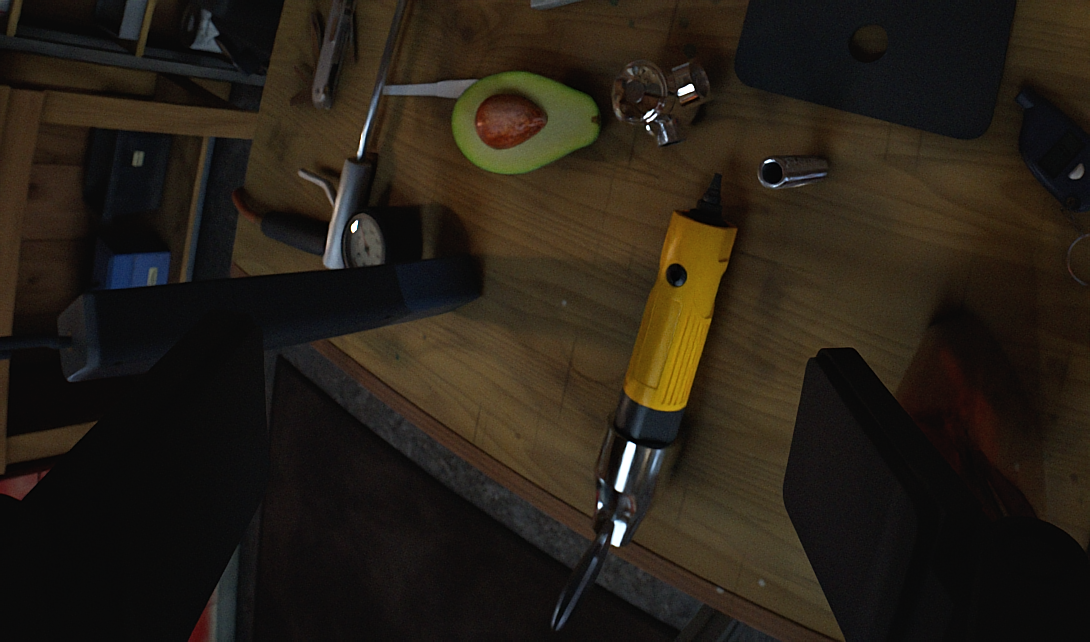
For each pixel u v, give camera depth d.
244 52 0.957
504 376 0.445
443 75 0.529
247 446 0.073
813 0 0.395
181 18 2.115
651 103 0.378
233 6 0.822
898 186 0.362
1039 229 0.325
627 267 0.422
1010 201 0.334
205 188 2.243
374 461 1.606
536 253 0.455
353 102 0.575
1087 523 0.278
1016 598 0.051
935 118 0.350
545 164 0.432
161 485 0.052
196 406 0.061
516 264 0.460
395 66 0.558
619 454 0.338
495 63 0.507
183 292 0.278
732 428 0.369
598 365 0.416
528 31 0.499
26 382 1.547
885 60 0.369
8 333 1.219
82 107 1.423
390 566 1.512
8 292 1.226
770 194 0.392
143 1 1.729
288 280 0.333
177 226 1.773
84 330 0.232
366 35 0.585
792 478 0.096
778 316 0.374
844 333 0.356
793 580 0.331
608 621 1.229
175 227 1.778
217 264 2.126
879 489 0.072
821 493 0.086
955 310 0.333
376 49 0.575
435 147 0.517
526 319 0.447
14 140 1.247
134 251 1.677
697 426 0.378
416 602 1.452
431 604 1.430
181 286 0.279
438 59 0.536
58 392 1.579
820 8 0.392
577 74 0.471
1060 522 0.283
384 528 1.546
